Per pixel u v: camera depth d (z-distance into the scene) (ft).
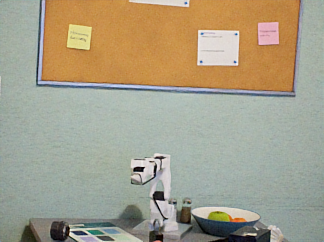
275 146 11.445
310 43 11.381
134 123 10.973
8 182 10.701
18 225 10.795
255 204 11.481
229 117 11.251
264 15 11.149
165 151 11.111
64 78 10.663
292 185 11.568
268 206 11.526
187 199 10.933
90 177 10.929
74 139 10.824
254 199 11.469
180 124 11.112
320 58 11.439
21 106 10.624
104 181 10.976
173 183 11.187
